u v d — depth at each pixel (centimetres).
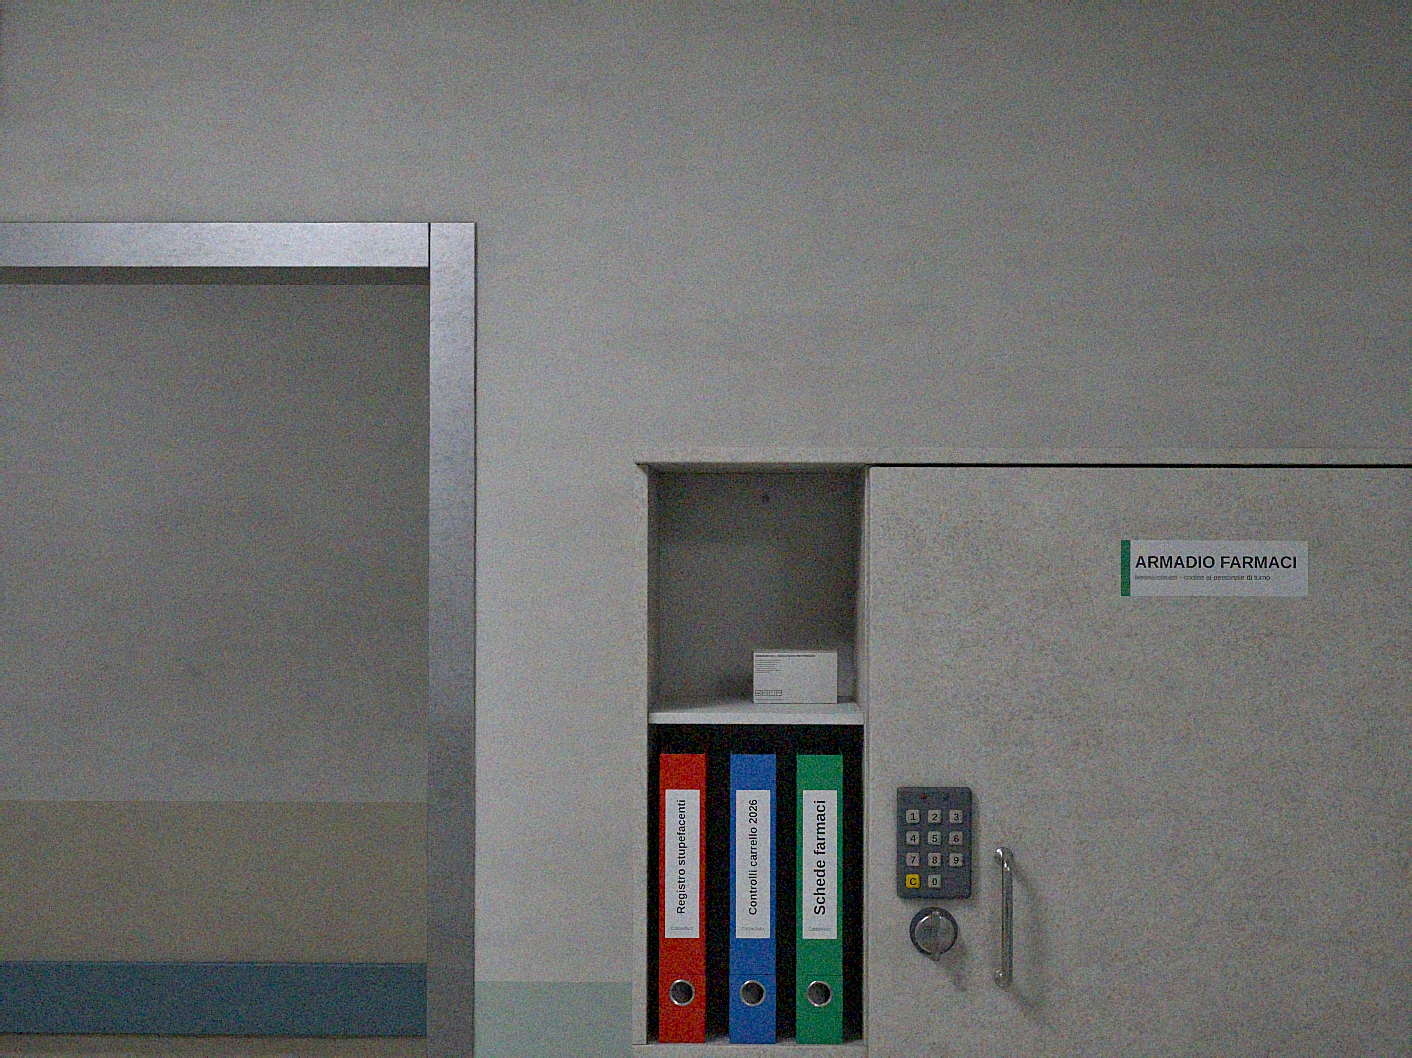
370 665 452.8
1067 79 265.1
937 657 231.8
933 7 265.5
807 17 265.8
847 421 265.3
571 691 265.7
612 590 265.7
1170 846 231.1
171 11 267.4
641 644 234.6
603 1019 265.3
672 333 265.8
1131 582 231.3
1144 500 231.4
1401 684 230.7
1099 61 265.1
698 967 235.2
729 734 263.9
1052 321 264.9
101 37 267.6
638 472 234.8
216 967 450.7
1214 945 230.9
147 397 454.2
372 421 453.2
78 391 454.5
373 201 266.7
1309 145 264.5
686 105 266.0
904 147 265.4
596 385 266.0
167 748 453.5
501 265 266.3
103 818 453.7
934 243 265.3
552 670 265.8
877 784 231.8
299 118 267.0
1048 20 265.2
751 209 265.8
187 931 453.1
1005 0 265.3
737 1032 235.0
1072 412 264.8
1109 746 231.3
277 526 453.4
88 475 454.3
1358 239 264.2
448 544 265.5
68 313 454.7
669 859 235.3
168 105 267.3
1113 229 264.9
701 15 266.1
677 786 235.4
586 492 265.9
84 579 454.2
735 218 265.8
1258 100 264.6
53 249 266.8
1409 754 230.6
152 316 454.3
